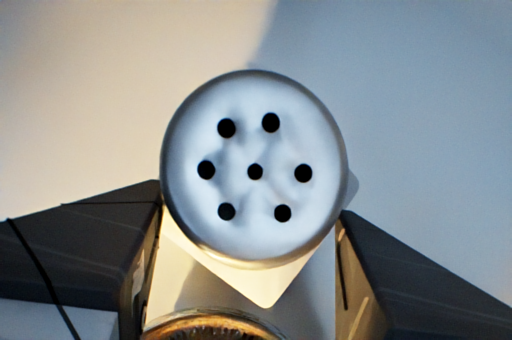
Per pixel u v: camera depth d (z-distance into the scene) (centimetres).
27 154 19.7
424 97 20.1
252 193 10.9
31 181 19.8
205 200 10.8
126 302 8.9
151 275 11.8
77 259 8.5
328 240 20.6
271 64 19.7
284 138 10.8
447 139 20.3
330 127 10.8
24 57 19.3
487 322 9.1
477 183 20.6
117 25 19.3
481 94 20.2
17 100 19.4
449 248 20.8
